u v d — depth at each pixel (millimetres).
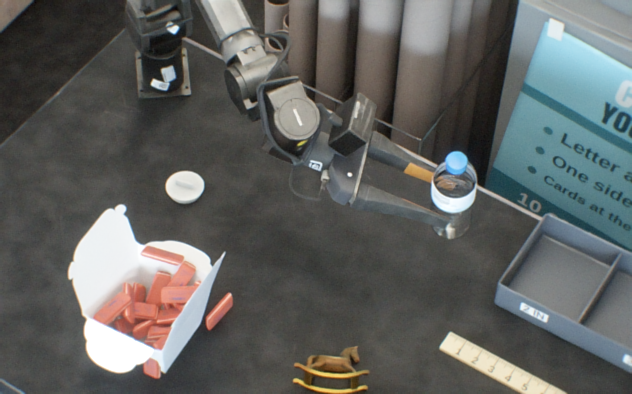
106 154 2269
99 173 2246
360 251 2170
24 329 2072
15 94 3555
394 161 1980
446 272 2151
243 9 1956
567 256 2170
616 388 2039
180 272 2019
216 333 2076
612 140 2563
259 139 2296
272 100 1852
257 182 2244
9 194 2217
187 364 2044
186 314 1937
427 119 2652
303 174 2255
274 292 2121
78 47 3655
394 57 2603
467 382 2038
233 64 1924
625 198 2647
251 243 2173
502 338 2084
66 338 2065
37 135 2289
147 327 2047
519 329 2094
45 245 2162
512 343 2079
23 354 2048
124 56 2395
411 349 2069
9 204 2206
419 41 2494
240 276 2137
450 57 2621
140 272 2083
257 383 2029
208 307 2103
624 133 2535
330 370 2033
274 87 1924
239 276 2137
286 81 1869
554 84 2553
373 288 2130
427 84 2575
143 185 2234
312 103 1864
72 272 1931
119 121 2311
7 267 2136
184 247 2073
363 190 1918
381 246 2176
